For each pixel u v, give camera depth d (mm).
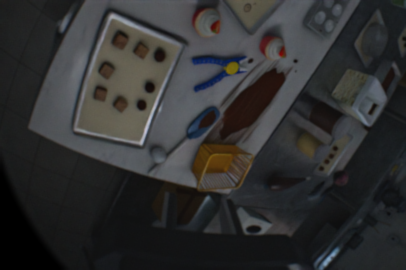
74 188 1270
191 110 707
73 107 469
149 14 540
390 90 1471
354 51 1150
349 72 1152
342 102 1093
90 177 1352
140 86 577
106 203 1481
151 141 648
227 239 117
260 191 1070
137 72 561
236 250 110
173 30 595
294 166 1170
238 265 101
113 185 1497
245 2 698
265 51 761
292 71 927
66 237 1241
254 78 822
